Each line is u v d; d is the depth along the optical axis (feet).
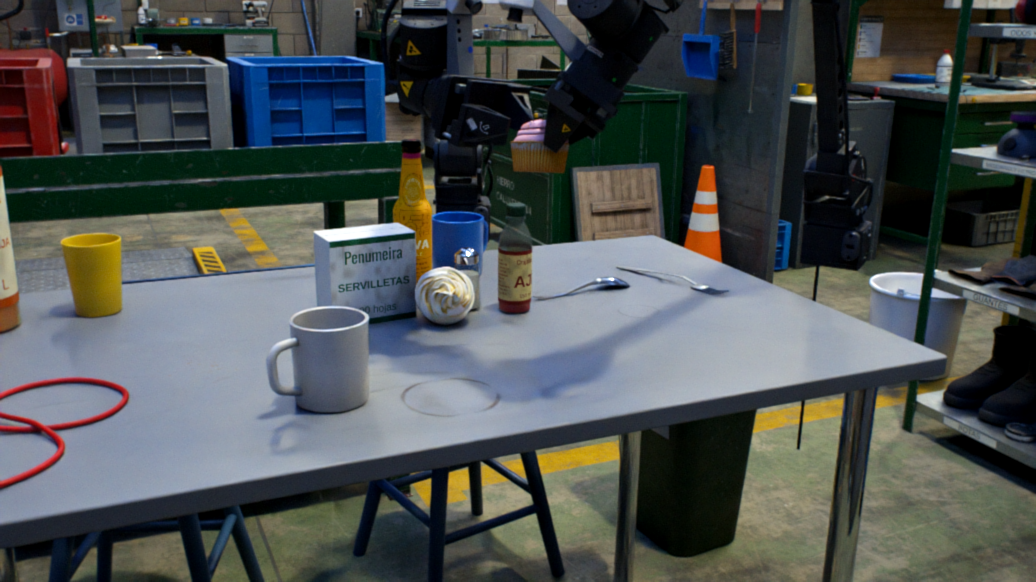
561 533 7.210
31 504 2.682
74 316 4.254
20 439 3.071
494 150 15.567
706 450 6.658
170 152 6.285
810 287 13.657
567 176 13.762
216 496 2.815
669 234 14.751
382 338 4.045
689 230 13.196
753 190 13.217
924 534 7.283
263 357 3.808
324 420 3.249
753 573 6.744
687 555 6.911
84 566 6.689
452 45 3.492
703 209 13.009
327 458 2.980
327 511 7.463
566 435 3.270
